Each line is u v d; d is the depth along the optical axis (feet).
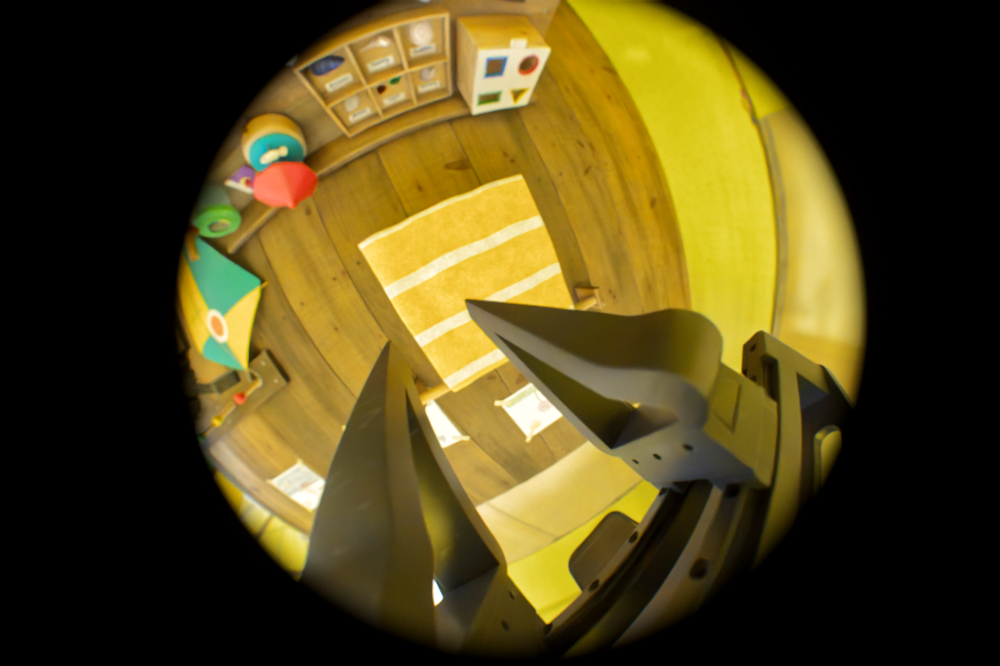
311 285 1.015
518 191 1.057
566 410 0.181
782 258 1.064
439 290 1.036
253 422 0.911
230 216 0.468
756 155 0.875
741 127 0.837
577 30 1.045
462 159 1.172
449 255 0.999
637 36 0.876
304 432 1.133
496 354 1.232
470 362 1.190
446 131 1.081
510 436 1.811
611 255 1.735
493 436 1.746
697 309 2.446
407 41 0.440
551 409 1.886
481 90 0.792
